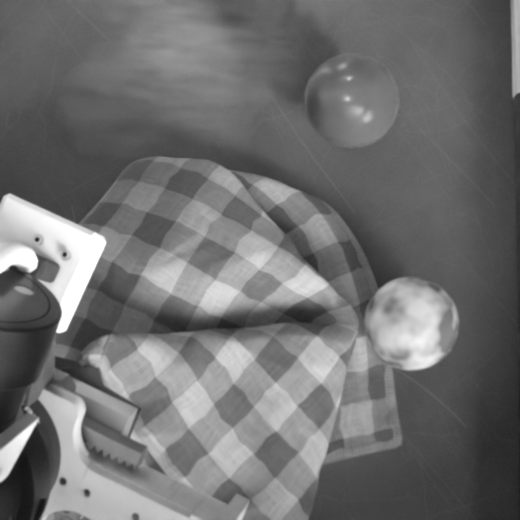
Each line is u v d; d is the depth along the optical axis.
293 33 0.754
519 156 0.704
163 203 0.669
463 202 0.711
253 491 0.628
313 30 0.754
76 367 0.560
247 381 0.638
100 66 0.750
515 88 0.721
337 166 0.721
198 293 0.649
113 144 0.731
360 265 0.689
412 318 0.638
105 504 0.475
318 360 0.652
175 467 0.615
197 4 0.764
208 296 0.652
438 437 0.661
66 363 0.556
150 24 0.759
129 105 0.740
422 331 0.637
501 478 0.651
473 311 0.686
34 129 0.736
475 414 0.665
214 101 0.739
